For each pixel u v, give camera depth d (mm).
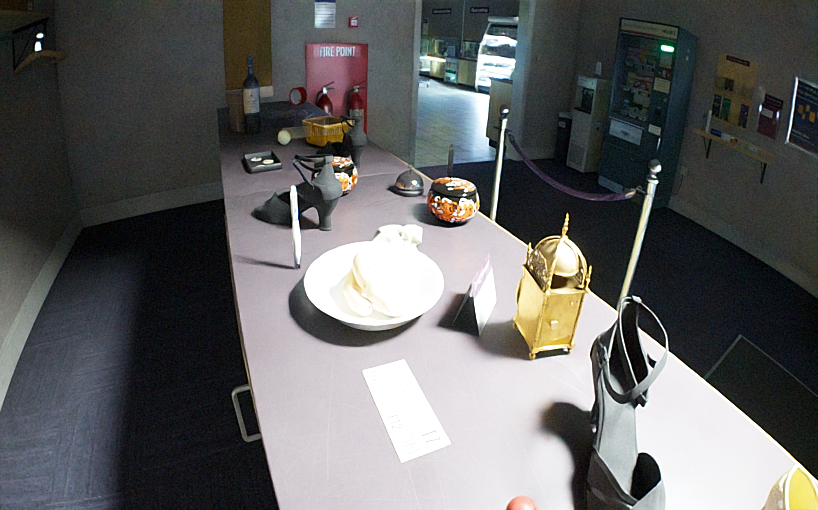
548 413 465
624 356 348
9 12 1081
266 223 882
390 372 516
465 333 594
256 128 1642
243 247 781
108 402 1470
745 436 404
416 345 566
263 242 803
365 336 576
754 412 1554
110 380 1581
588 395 490
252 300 630
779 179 2870
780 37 2502
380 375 510
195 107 3163
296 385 485
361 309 595
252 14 3036
